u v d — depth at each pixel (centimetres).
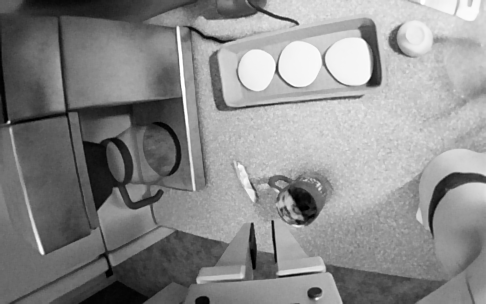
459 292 16.4
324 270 12.5
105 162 52.8
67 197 42.4
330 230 57.7
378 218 51.5
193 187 69.3
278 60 55.1
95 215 47.0
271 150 61.1
